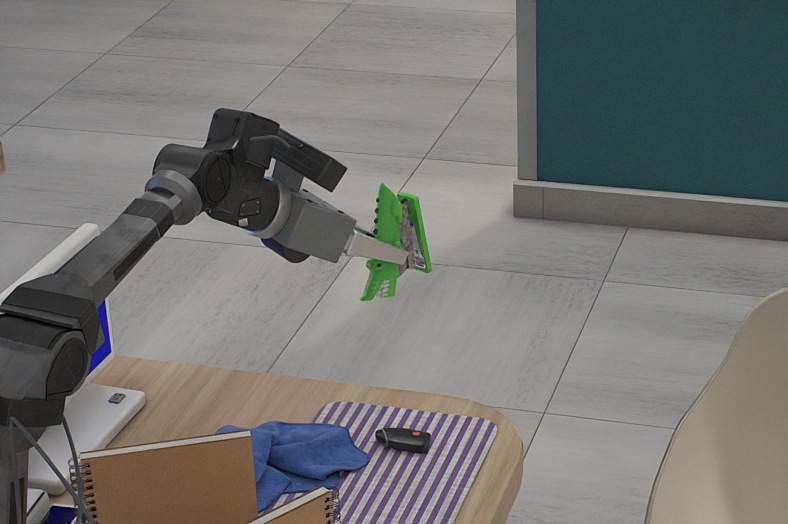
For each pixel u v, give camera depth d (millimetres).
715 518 2364
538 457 3503
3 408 1539
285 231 1860
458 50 5558
